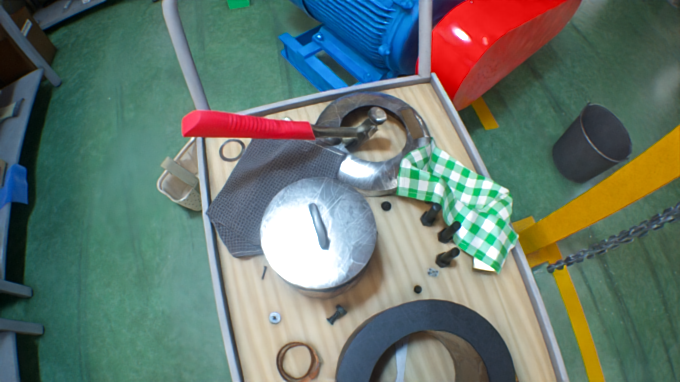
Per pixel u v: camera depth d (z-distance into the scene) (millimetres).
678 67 1794
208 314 1079
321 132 543
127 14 1772
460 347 416
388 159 627
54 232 1173
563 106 1497
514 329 501
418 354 488
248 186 563
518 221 1225
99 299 1075
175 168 1004
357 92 651
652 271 1142
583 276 1143
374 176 562
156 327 1049
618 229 1226
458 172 614
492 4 919
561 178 1322
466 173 614
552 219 936
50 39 1730
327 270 391
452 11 904
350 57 1327
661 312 1062
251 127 458
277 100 1450
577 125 1157
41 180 1275
